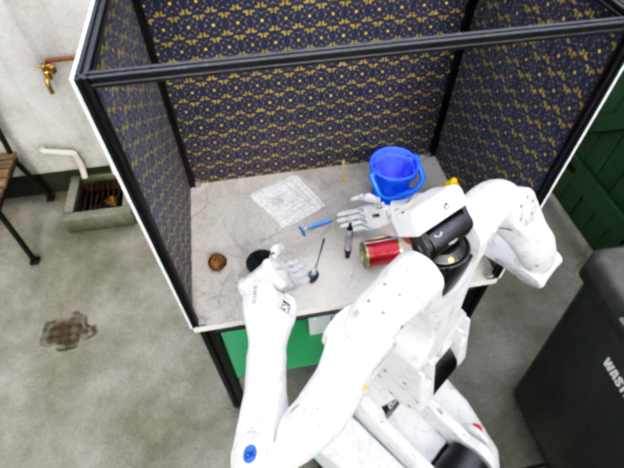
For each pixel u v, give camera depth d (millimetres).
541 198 1125
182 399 1983
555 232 2546
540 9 1037
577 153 2417
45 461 1831
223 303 1368
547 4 1012
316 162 1709
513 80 1182
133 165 932
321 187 1669
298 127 1565
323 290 1393
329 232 1536
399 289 766
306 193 1640
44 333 2187
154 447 1861
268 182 1688
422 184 1560
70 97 2316
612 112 2144
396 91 1520
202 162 1611
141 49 1170
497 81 1257
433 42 728
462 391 1993
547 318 2211
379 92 1511
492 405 1954
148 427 1910
